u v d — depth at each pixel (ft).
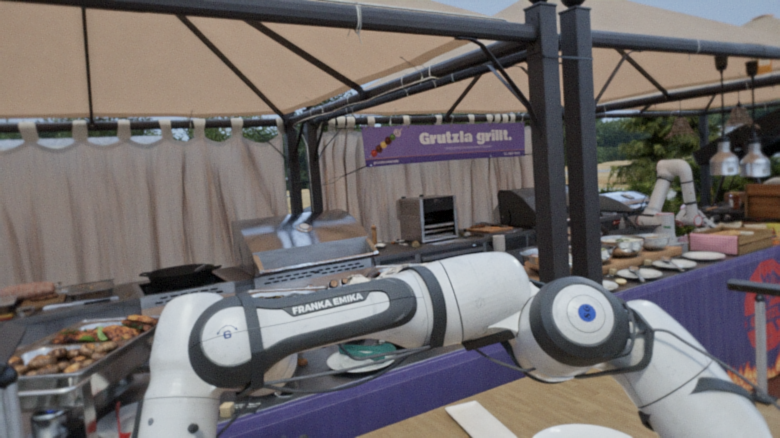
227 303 1.897
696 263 10.148
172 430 1.945
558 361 1.971
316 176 15.287
